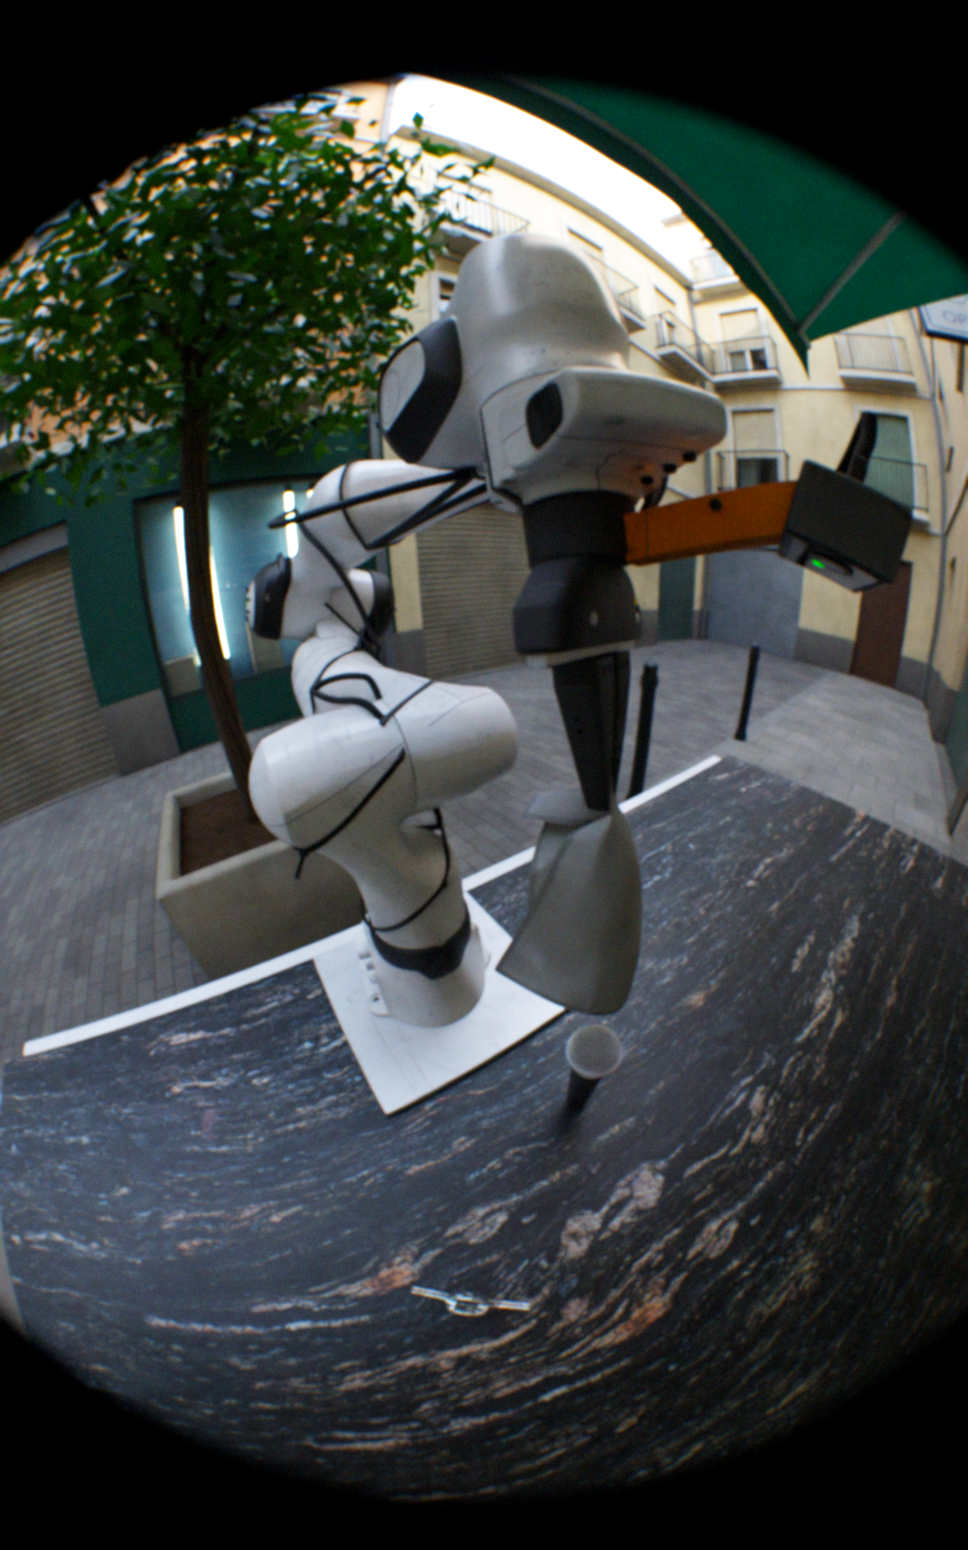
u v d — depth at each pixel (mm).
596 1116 364
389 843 346
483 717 361
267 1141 326
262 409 869
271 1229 234
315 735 301
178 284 307
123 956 1418
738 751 3148
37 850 2134
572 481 148
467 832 2305
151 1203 213
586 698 187
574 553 163
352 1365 110
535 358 118
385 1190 295
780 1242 180
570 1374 107
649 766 2946
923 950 442
